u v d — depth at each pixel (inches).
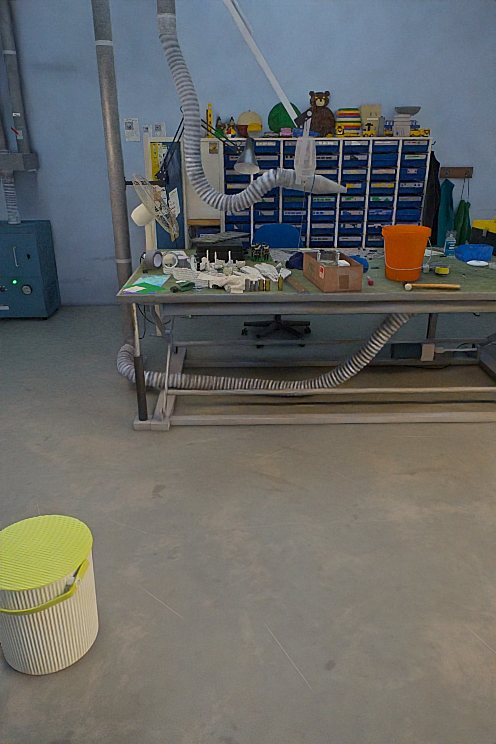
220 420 127.03
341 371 132.45
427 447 118.04
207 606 78.21
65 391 145.21
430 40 187.06
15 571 64.80
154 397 141.57
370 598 79.42
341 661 69.88
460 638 73.00
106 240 210.55
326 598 79.46
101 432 124.80
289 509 98.56
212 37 185.69
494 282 121.01
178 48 120.77
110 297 219.00
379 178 189.17
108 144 136.06
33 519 73.60
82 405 137.52
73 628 68.00
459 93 193.34
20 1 180.94
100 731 61.78
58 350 173.47
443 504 99.68
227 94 192.28
